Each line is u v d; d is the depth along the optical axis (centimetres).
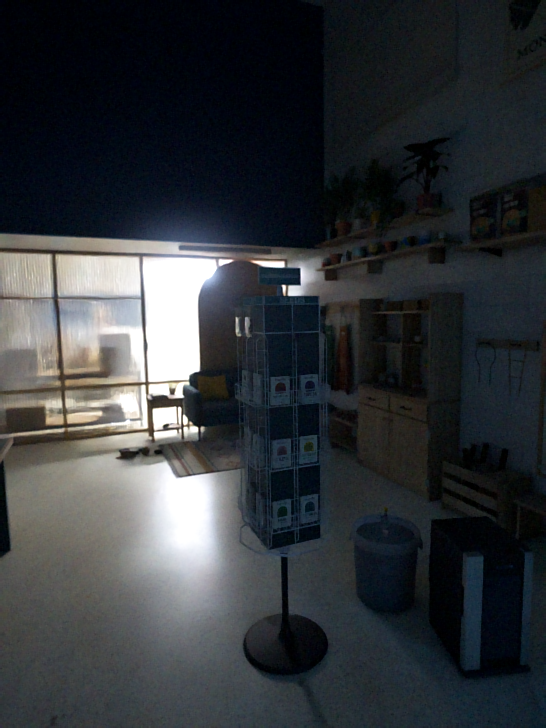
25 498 402.4
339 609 242.9
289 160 554.9
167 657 210.5
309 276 628.6
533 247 313.6
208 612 242.2
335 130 541.6
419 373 428.2
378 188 432.0
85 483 436.9
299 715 178.7
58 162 459.0
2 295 878.4
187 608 245.9
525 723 173.6
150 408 571.4
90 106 465.5
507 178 329.5
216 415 578.0
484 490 331.6
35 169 451.7
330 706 182.6
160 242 526.9
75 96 459.5
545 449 311.1
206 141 514.1
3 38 431.7
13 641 222.8
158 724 175.8
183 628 230.1
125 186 485.4
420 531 328.8
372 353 468.6
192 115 505.6
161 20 484.2
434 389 371.4
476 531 211.7
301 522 199.1
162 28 485.3
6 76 435.4
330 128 554.3
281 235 557.8
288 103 547.7
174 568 285.5
